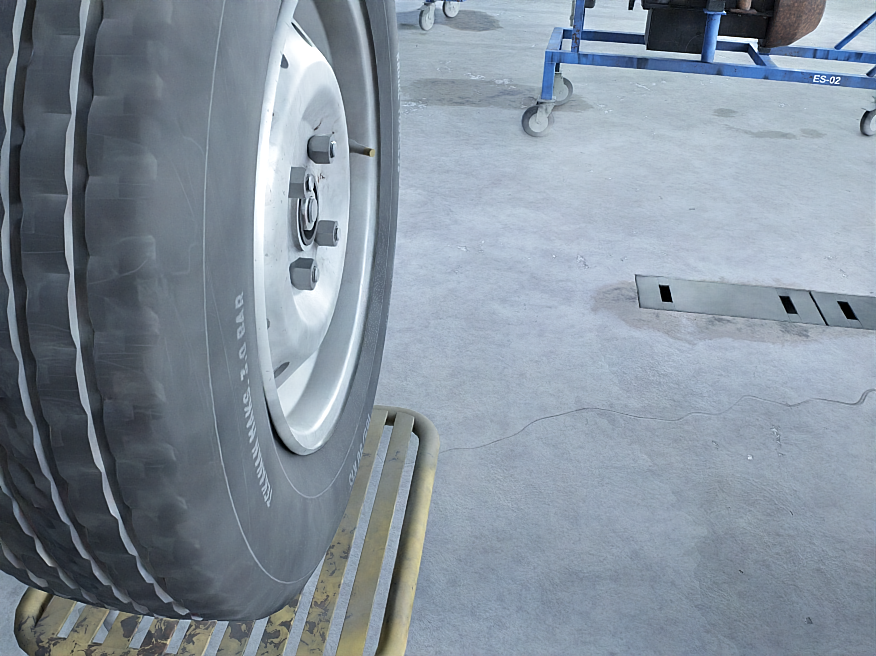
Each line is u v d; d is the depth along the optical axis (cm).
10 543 36.3
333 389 64.9
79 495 32.8
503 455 138.0
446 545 119.7
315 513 53.3
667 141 294.4
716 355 167.1
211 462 34.0
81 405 30.4
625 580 114.3
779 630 106.7
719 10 260.5
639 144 290.3
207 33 29.7
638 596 111.8
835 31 516.9
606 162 272.0
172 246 29.3
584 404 151.3
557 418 147.4
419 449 84.2
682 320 179.6
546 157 275.0
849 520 125.2
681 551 119.3
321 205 62.9
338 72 65.6
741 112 332.7
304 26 59.2
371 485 130.8
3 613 106.3
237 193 32.7
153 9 28.1
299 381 64.5
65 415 30.9
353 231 72.7
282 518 44.1
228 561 38.2
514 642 104.8
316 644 62.6
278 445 49.2
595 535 121.9
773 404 152.3
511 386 156.0
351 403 68.2
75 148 28.1
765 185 256.8
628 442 141.6
